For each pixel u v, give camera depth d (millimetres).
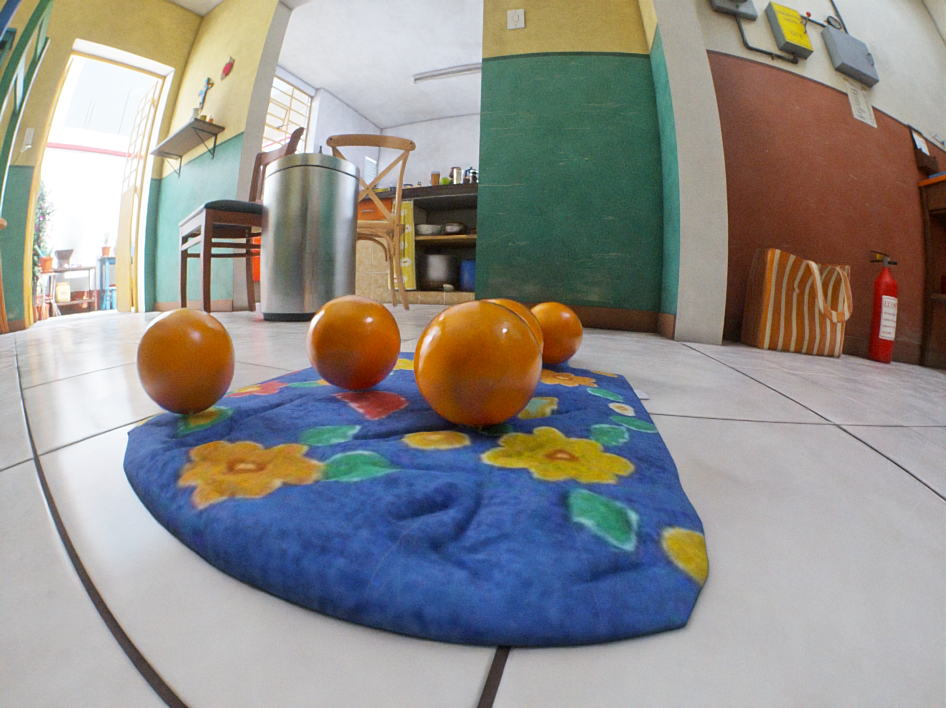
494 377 176
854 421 224
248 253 1471
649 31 789
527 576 96
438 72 3108
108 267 2964
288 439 174
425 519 123
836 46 483
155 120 1630
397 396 275
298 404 239
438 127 4376
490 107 1082
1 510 52
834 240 771
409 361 431
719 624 74
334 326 237
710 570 101
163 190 1779
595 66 939
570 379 369
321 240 1032
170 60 1433
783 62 672
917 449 133
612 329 1096
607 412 264
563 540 112
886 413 230
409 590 89
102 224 2957
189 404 183
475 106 3978
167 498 111
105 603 55
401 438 193
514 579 95
